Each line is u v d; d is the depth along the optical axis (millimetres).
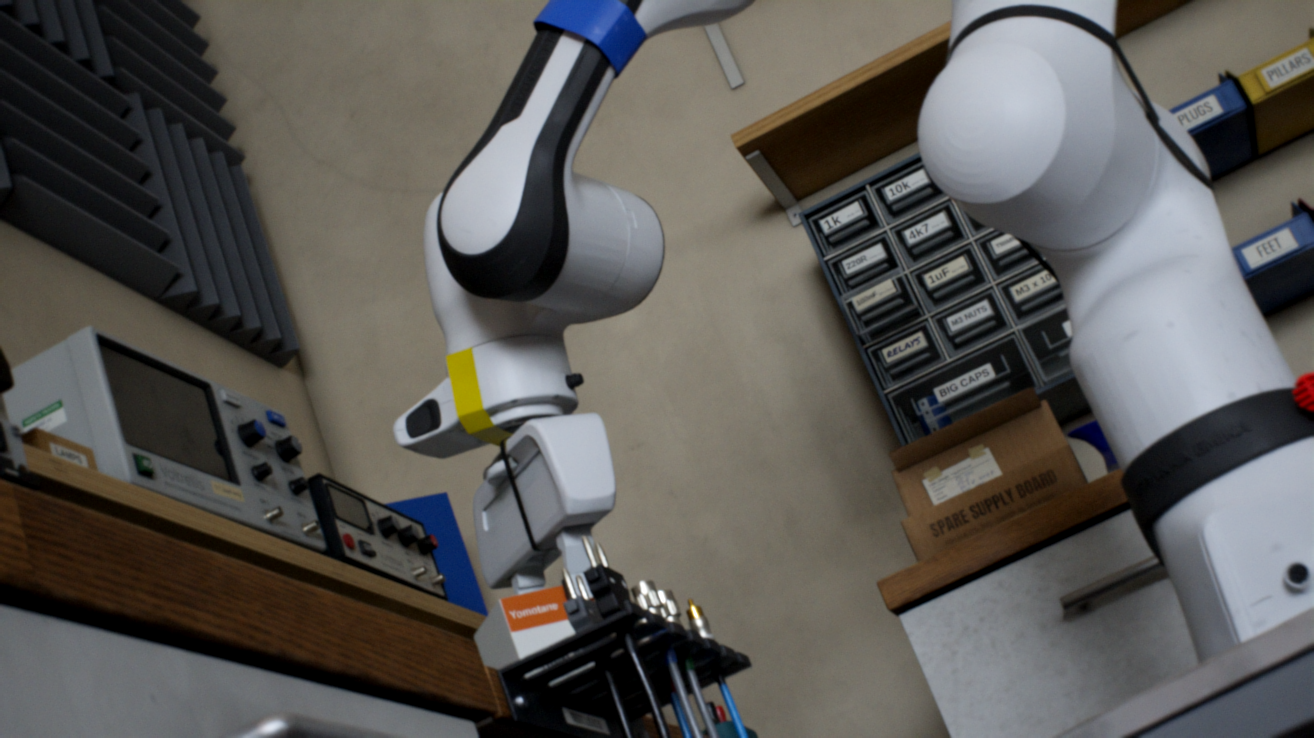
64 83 2242
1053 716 1646
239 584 707
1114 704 1633
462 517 2501
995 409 1927
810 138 2328
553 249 1252
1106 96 1090
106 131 2332
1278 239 2079
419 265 2627
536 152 1248
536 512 1306
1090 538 1678
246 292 2472
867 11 2511
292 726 623
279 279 2695
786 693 2296
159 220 2352
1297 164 2272
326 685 764
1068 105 1059
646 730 1150
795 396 2397
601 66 1255
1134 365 1072
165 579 657
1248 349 1062
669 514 2408
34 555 588
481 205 1248
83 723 582
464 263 1258
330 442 2596
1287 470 1015
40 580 585
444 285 1369
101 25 2470
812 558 2332
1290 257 2073
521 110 1263
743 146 2285
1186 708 888
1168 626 1636
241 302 2463
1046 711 1649
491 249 1244
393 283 2633
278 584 738
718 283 2474
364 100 2732
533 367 1342
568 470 1260
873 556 2308
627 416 2464
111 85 2419
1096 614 1658
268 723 621
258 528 1673
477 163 1266
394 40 2744
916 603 1723
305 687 732
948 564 1704
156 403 1615
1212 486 1035
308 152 2739
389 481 2550
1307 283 2177
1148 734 897
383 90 2726
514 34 2680
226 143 2644
